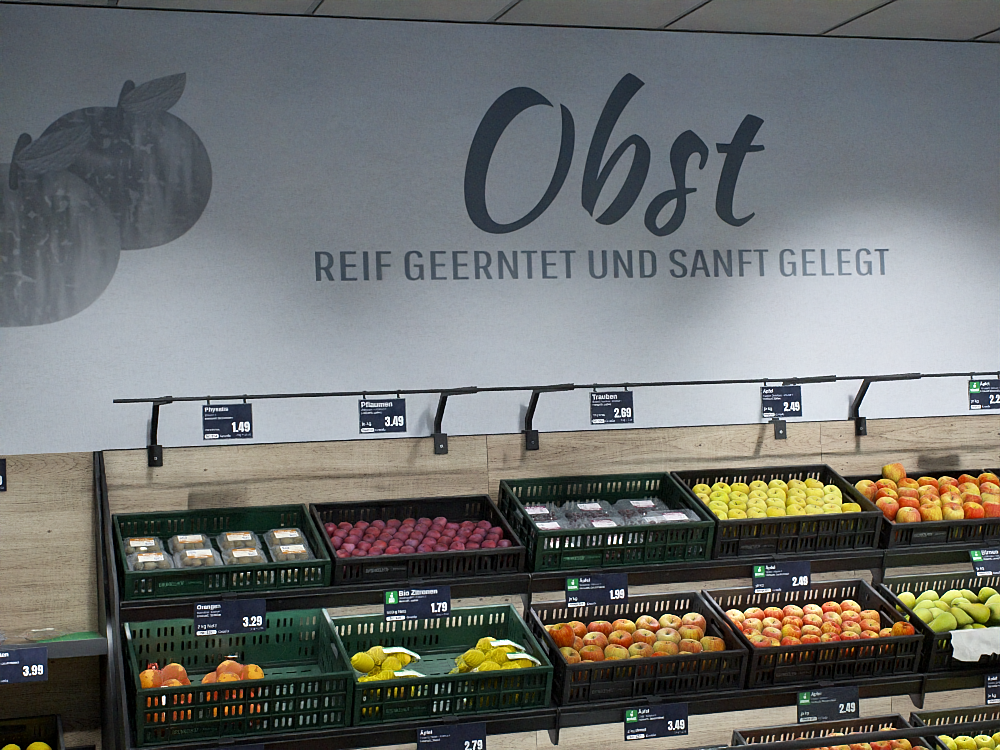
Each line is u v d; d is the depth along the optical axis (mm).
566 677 5020
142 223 5349
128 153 5344
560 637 5153
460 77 5701
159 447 5284
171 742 4690
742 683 5231
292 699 4770
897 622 5420
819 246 6104
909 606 5696
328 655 5046
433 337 5637
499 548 5194
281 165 5498
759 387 6007
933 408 6226
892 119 6218
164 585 4897
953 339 6264
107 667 4947
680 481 5680
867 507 5666
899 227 6210
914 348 6211
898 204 6213
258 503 5382
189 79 5415
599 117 5854
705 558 5438
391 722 4887
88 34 5322
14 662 4856
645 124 5908
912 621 5538
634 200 5882
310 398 5498
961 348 6273
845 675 5360
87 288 5289
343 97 5571
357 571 5084
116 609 4847
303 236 5511
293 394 5021
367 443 5501
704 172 5972
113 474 5244
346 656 4869
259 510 5324
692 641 5284
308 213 5520
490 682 5014
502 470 5642
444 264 5657
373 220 5587
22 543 5152
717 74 6002
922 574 5803
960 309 6278
